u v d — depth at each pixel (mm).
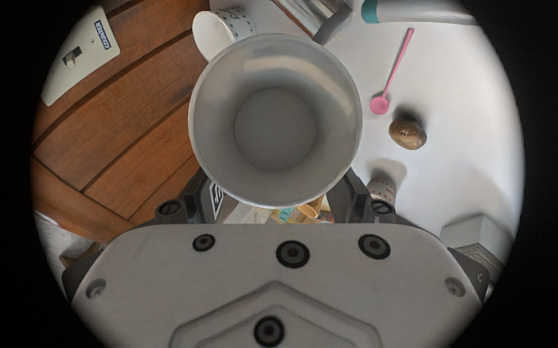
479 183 318
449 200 383
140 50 319
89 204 378
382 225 59
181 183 650
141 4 274
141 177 481
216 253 51
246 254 51
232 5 346
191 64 430
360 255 51
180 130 516
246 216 682
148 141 444
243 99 147
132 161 432
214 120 123
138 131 407
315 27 238
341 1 247
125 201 473
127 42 292
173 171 582
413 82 278
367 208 87
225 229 58
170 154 532
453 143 303
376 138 386
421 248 52
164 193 599
